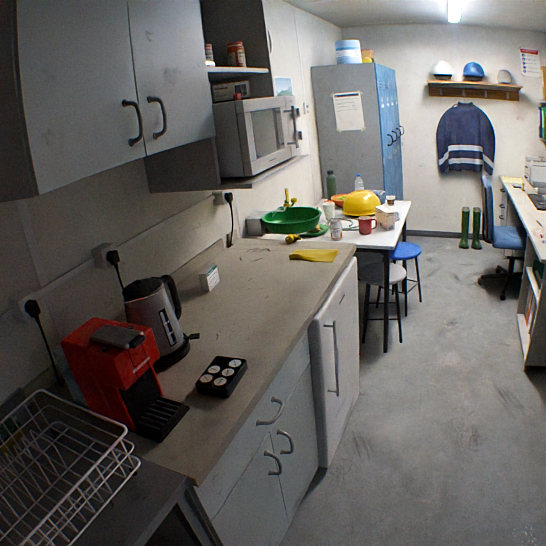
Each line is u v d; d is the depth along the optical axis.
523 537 1.146
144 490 0.707
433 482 1.552
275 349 1.137
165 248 1.553
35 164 0.656
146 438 0.849
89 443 0.832
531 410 1.799
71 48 0.669
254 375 1.039
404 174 4.052
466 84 3.369
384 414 2.014
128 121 0.876
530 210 2.521
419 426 1.890
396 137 3.315
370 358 2.475
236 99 1.299
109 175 1.240
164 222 1.515
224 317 1.332
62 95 0.682
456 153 3.647
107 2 0.719
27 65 0.581
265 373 1.042
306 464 1.478
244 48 1.572
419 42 3.355
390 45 3.483
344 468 1.723
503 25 2.792
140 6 0.821
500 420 1.797
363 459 1.757
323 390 1.488
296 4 2.441
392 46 3.481
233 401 0.952
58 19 0.612
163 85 0.968
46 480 0.713
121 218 1.316
